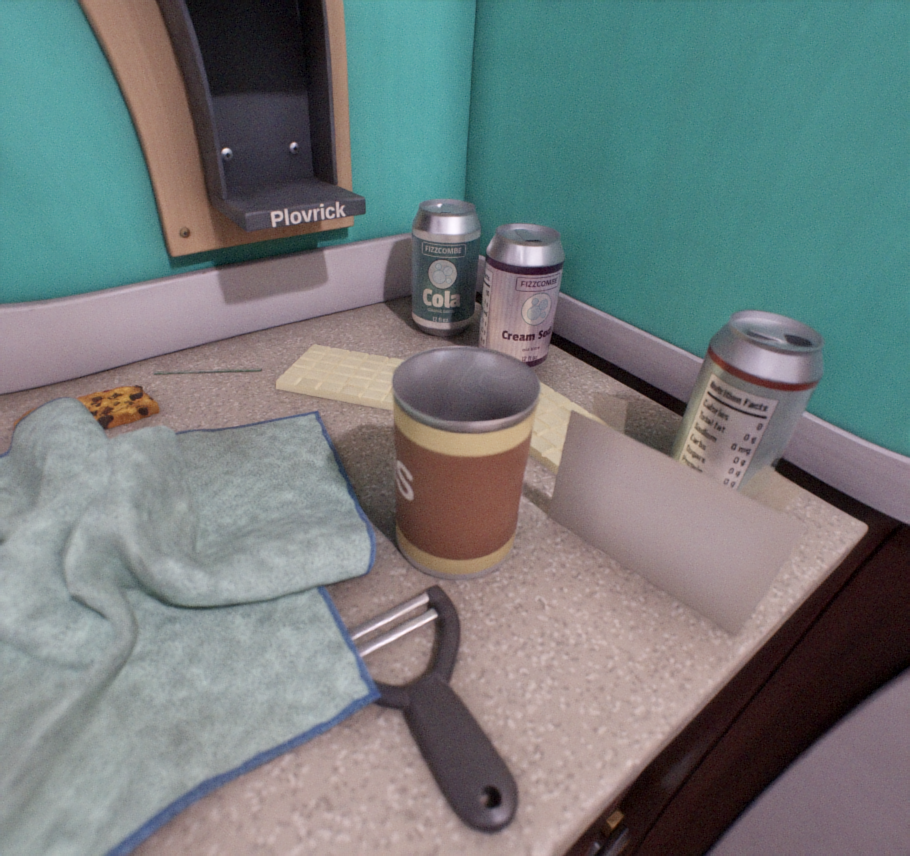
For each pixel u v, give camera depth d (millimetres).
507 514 284
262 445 385
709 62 363
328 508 333
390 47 483
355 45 465
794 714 480
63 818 205
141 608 265
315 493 347
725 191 381
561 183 502
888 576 379
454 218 476
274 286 524
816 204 338
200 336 505
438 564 294
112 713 227
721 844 607
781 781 505
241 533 302
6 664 243
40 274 415
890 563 375
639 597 297
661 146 409
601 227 482
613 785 219
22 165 384
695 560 277
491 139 556
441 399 311
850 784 454
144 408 409
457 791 206
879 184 316
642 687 254
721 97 363
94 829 201
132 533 229
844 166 324
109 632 241
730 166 372
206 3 377
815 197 338
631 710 244
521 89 501
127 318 456
